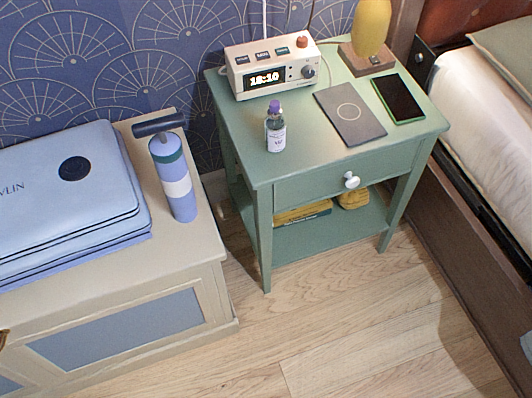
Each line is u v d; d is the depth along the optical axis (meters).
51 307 0.874
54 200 0.888
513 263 1.348
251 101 1.030
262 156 0.940
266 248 1.159
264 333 1.342
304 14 1.128
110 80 1.084
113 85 1.098
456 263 1.261
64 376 1.159
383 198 1.597
